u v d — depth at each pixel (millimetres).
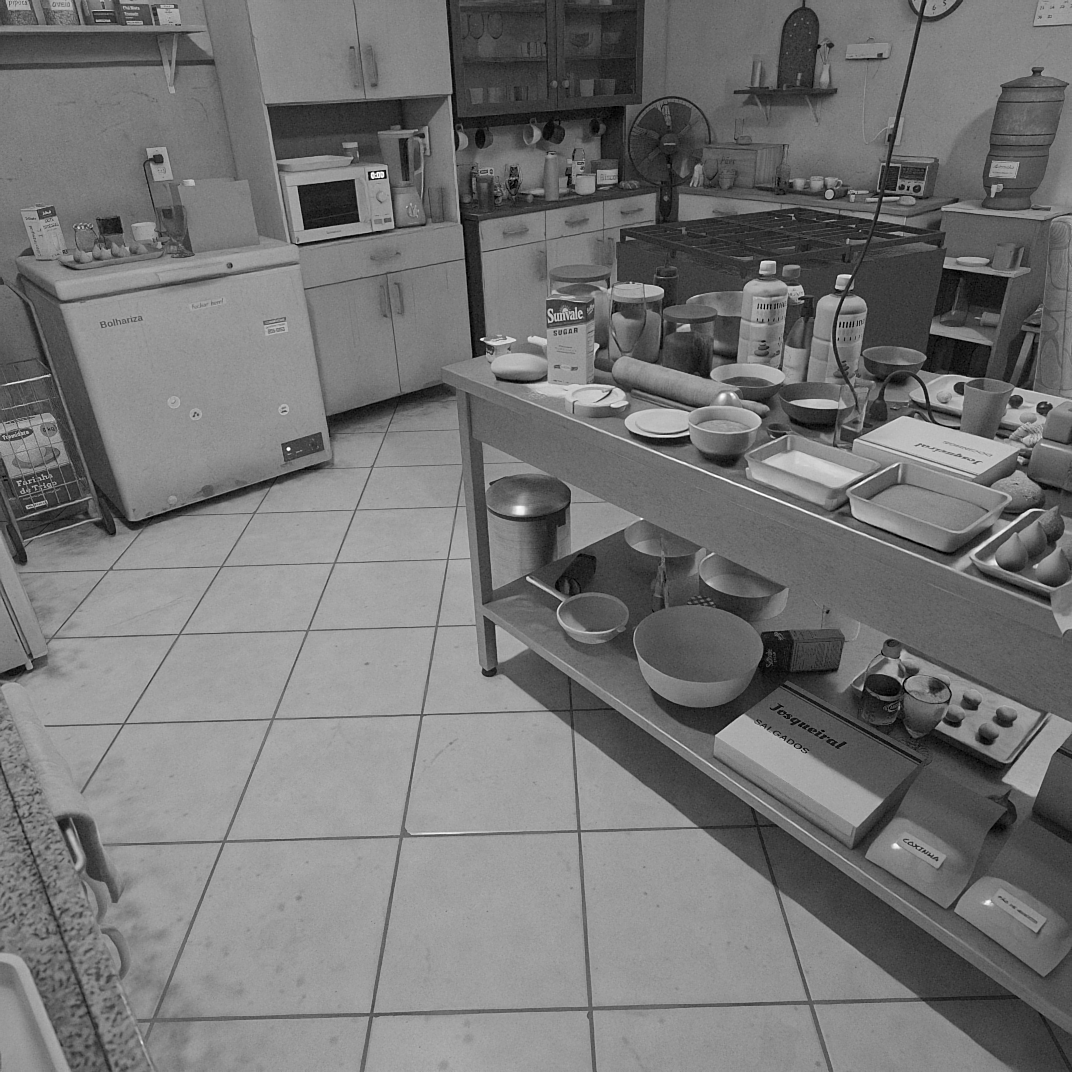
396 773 1927
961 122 3609
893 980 1457
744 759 1541
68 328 2622
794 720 1614
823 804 1430
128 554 2863
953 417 1472
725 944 1527
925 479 1204
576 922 1576
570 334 1619
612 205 4218
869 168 3985
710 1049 1365
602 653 1910
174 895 1657
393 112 3731
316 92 3105
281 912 1615
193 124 3242
